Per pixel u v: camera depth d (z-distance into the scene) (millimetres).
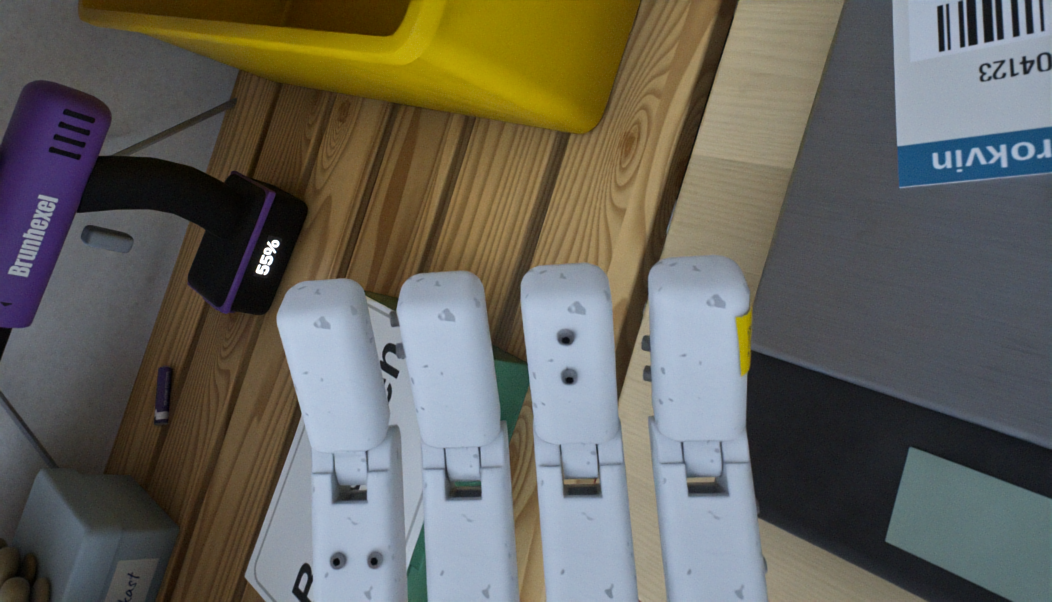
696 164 371
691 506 137
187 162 717
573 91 412
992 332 256
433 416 139
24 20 615
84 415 696
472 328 130
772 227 341
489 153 487
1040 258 253
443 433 141
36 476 623
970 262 264
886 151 288
